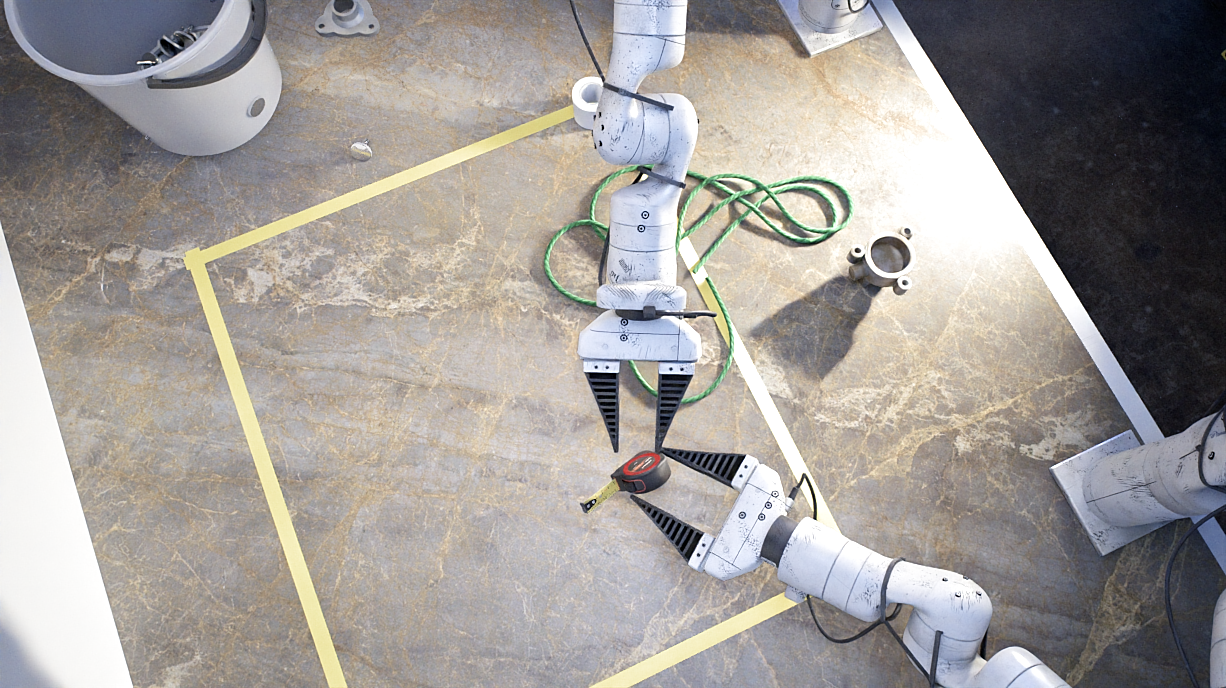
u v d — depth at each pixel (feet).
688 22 4.488
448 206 4.195
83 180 4.209
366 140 4.261
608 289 2.966
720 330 4.042
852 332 4.047
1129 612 3.723
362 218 4.173
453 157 4.264
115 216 4.161
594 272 4.112
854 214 4.208
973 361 4.016
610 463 3.870
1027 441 3.918
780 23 4.493
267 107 4.213
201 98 3.789
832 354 4.017
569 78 4.392
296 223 4.161
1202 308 6.690
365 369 3.972
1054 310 4.088
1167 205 6.920
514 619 3.686
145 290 4.062
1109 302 6.694
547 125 4.317
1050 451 3.907
